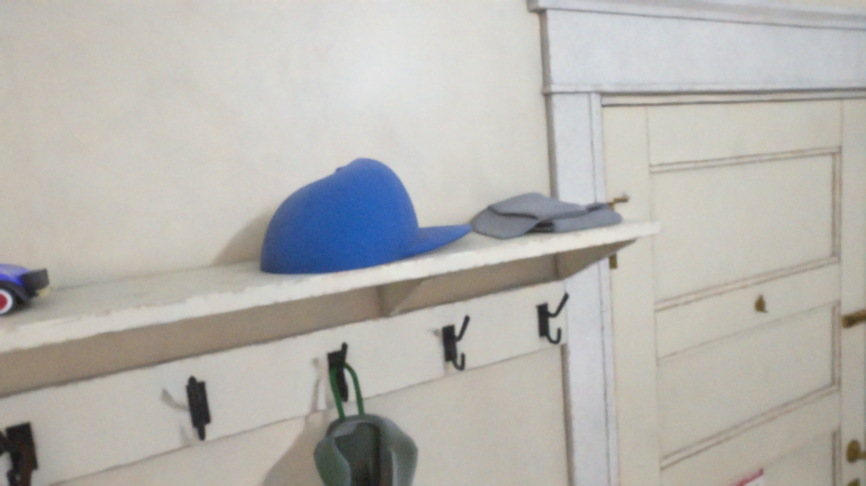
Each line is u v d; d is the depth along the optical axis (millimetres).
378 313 754
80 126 581
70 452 584
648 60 923
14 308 477
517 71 828
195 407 636
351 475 693
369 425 676
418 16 748
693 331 1064
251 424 669
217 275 564
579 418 912
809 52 1127
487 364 822
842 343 1314
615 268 930
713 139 1049
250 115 658
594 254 800
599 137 886
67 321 414
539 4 807
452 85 780
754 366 1182
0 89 548
